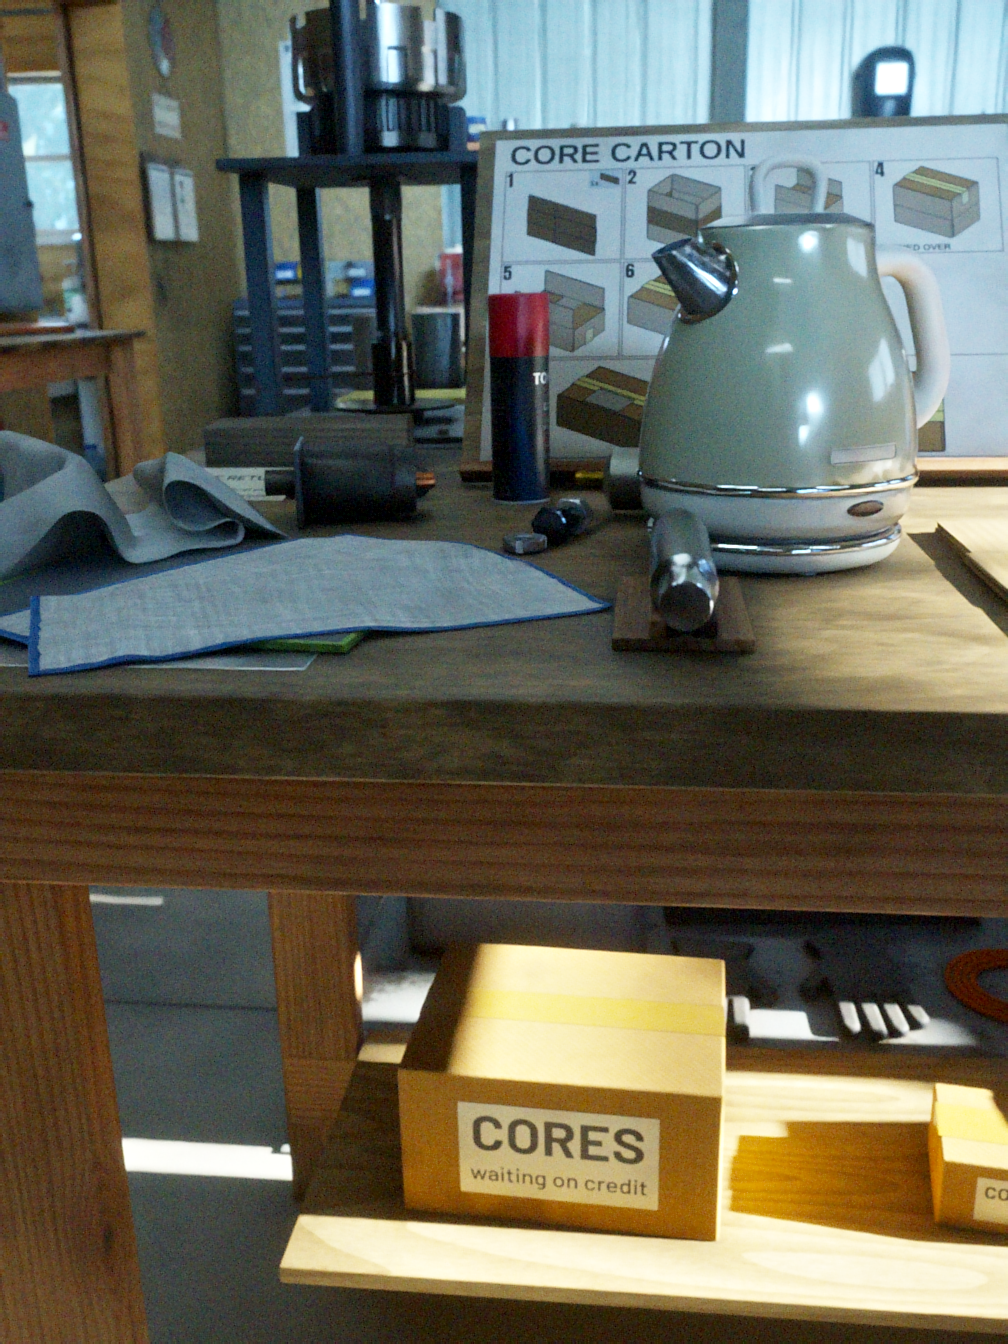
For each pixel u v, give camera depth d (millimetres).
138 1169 1506
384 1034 1388
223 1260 1363
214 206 5727
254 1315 1290
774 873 572
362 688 504
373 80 1234
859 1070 1308
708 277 651
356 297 5576
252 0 5671
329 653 553
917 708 470
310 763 504
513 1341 1251
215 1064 1706
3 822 609
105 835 605
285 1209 1436
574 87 5760
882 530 692
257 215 1255
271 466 1095
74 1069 697
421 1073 1076
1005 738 469
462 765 497
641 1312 1283
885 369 652
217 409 5808
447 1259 1067
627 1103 1051
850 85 5630
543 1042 1110
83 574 695
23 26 5625
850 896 571
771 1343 1243
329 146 1287
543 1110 1067
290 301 5602
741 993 1523
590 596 637
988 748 471
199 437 5581
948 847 559
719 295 655
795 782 483
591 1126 1064
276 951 1347
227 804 592
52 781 599
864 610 605
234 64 5762
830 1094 1271
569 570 700
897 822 558
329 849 594
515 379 879
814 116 5682
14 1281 750
